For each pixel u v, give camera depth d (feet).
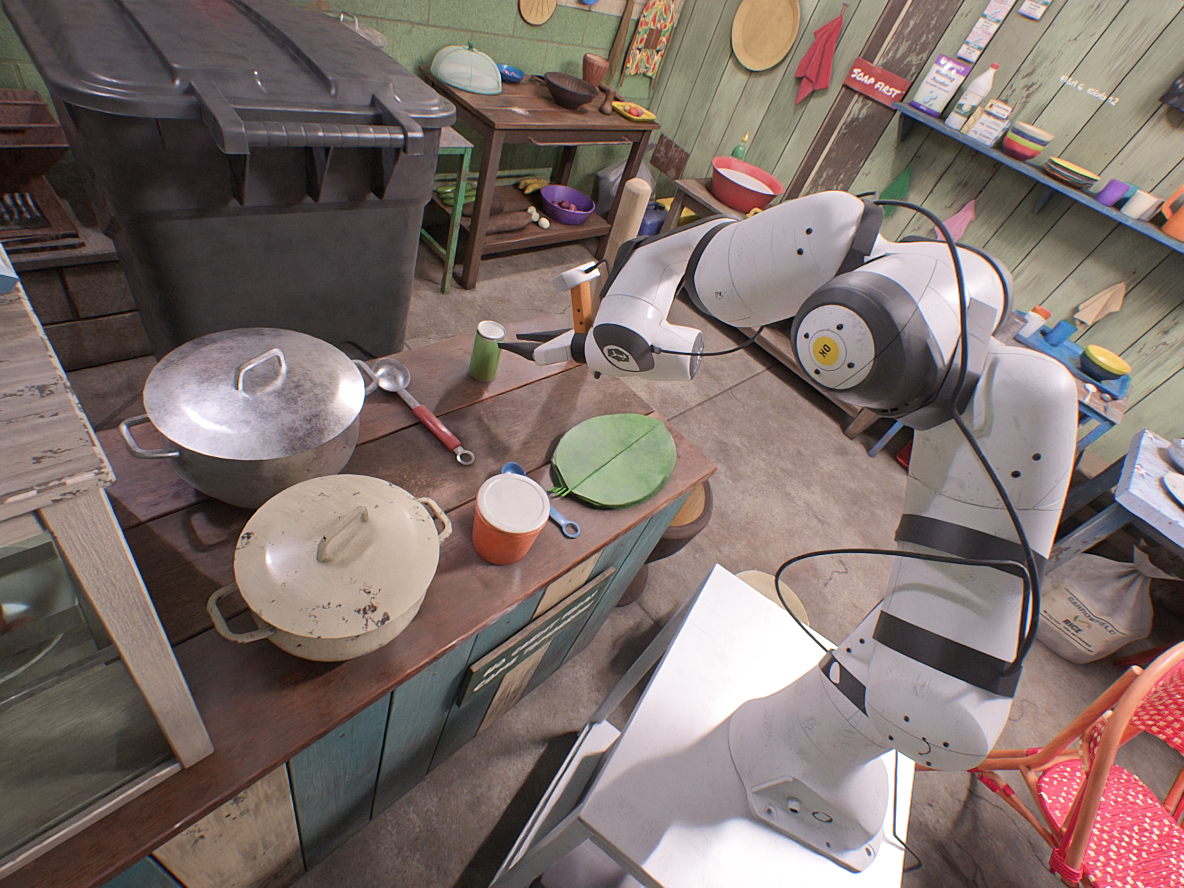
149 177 3.047
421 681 2.704
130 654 1.360
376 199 3.914
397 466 3.056
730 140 11.100
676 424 8.458
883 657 1.709
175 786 1.898
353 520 2.217
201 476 2.347
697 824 2.296
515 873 2.988
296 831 2.980
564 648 4.758
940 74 8.268
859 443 9.504
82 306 5.759
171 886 2.298
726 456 8.278
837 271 1.664
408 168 3.913
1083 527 6.424
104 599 1.193
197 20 3.382
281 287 3.947
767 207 10.582
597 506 3.241
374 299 4.494
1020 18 7.764
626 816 2.243
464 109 7.986
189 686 2.102
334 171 3.616
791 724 2.265
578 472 3.330
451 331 8.449
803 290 1.750
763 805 2.388
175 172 3.093
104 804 1.761
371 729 2.690
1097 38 7.332
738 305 1.934
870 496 8.599
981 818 5.575
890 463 9.359
